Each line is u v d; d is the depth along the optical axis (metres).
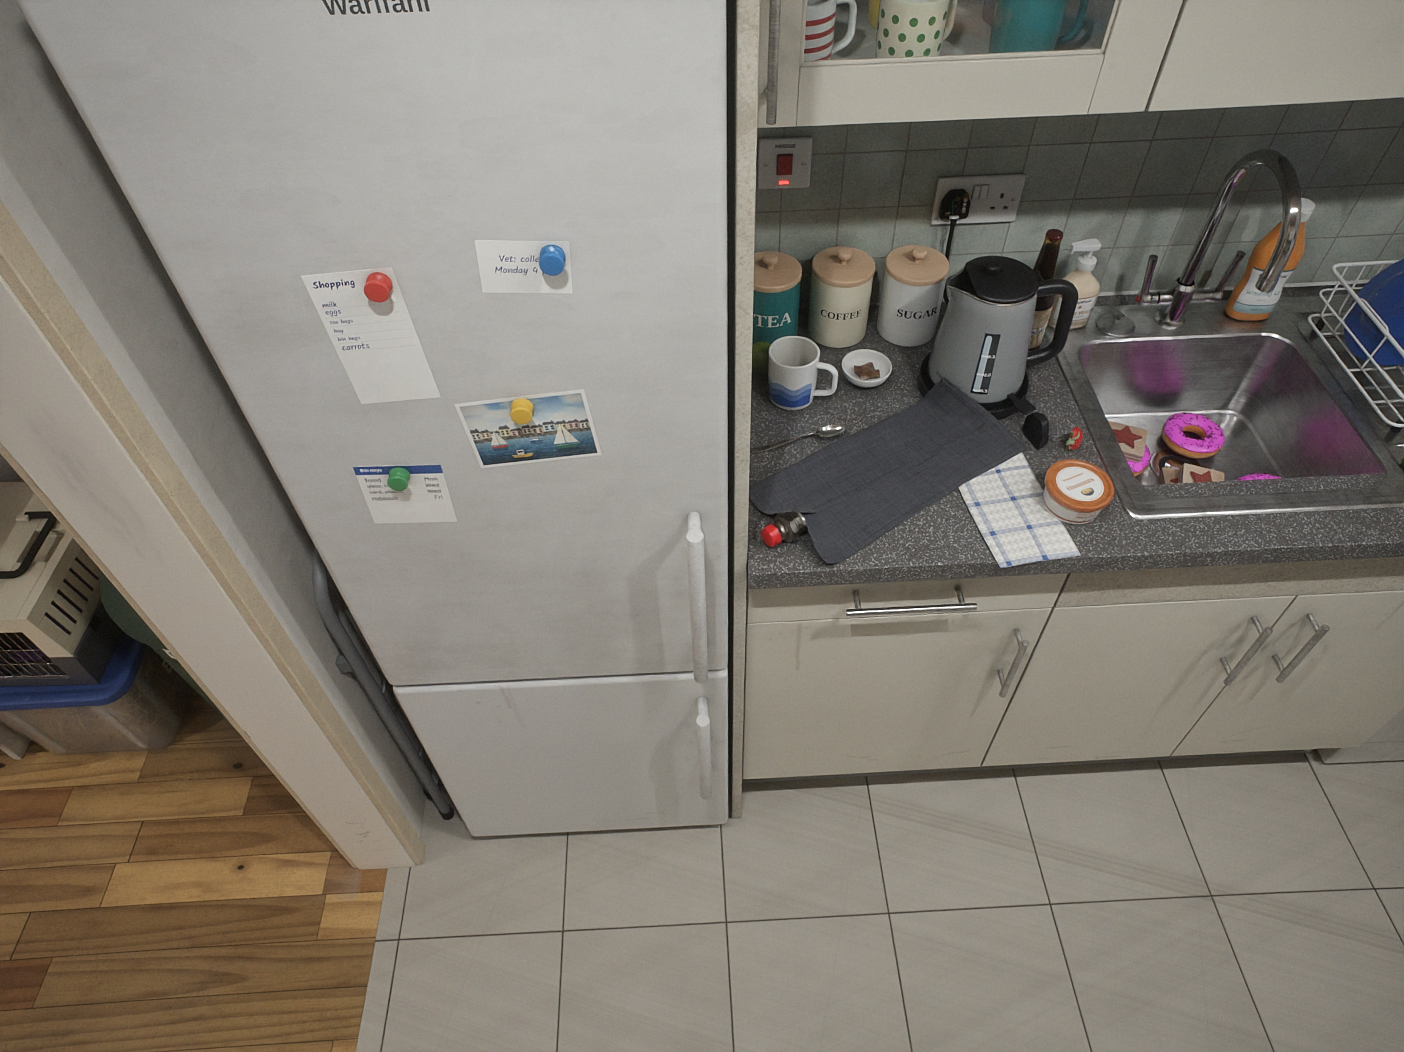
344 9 0.731
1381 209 1.623
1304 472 1.604
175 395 1.137
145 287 1.085
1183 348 1.663
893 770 1.934
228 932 1.906
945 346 1.481
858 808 2.046
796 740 1.812
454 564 1.269
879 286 1.699
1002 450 1.471
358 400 1.039
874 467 1.457
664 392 1.050
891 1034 1.757
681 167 0.845
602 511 1.199
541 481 1.152
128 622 1.794
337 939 1.892
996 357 1.442
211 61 0.758
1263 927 1.866
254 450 1.338
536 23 0.746
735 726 1.716
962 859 1.968
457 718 1.588
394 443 1.091
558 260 0.893
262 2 0.726
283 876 1.978
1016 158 1.519
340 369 1.004
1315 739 1.913
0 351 0.919
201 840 2.033
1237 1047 1.732
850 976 1.825
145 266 1.088
